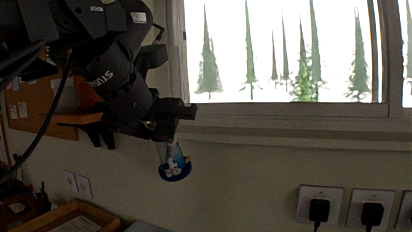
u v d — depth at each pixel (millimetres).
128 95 246
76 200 731
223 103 493
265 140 385
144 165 563
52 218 635
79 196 775
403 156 287
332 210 352
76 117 431
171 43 531
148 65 296
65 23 159
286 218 406
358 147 309
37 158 935
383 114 339
